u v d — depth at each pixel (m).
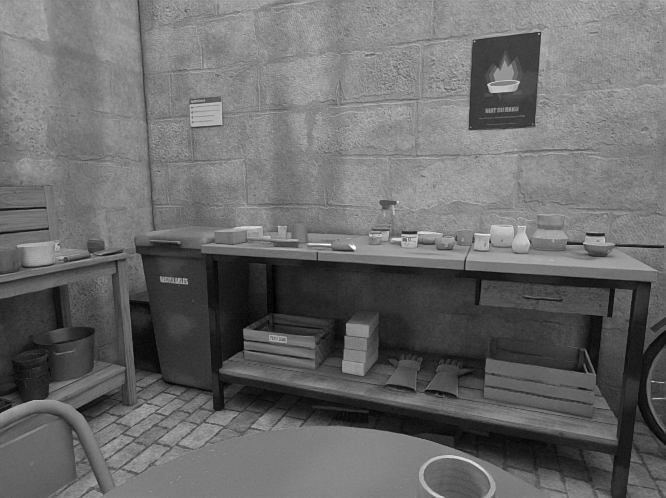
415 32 2.135
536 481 1.631
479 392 1.867
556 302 1.526
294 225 2.047
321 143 2.398
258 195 2.597
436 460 0.488
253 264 2.683
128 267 2.743
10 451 0.641
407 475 0.596
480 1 2.009
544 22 1.929
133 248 2.772
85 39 2.375
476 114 2.083
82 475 1.675
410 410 1.774
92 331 2.158
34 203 2.137
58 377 1.985
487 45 2.021
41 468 0.684
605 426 1.600
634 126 1.866
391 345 2.430
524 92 1.995
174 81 2.692
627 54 1.838
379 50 2.211
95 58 2.441
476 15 2.025
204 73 2.604
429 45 2.121
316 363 2.111
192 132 2.702
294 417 2.089
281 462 0.625
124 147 2.659
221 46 2.534
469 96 2.089
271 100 2.469
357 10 2.221
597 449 1.535
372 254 1.712
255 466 0.616
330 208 2.441
